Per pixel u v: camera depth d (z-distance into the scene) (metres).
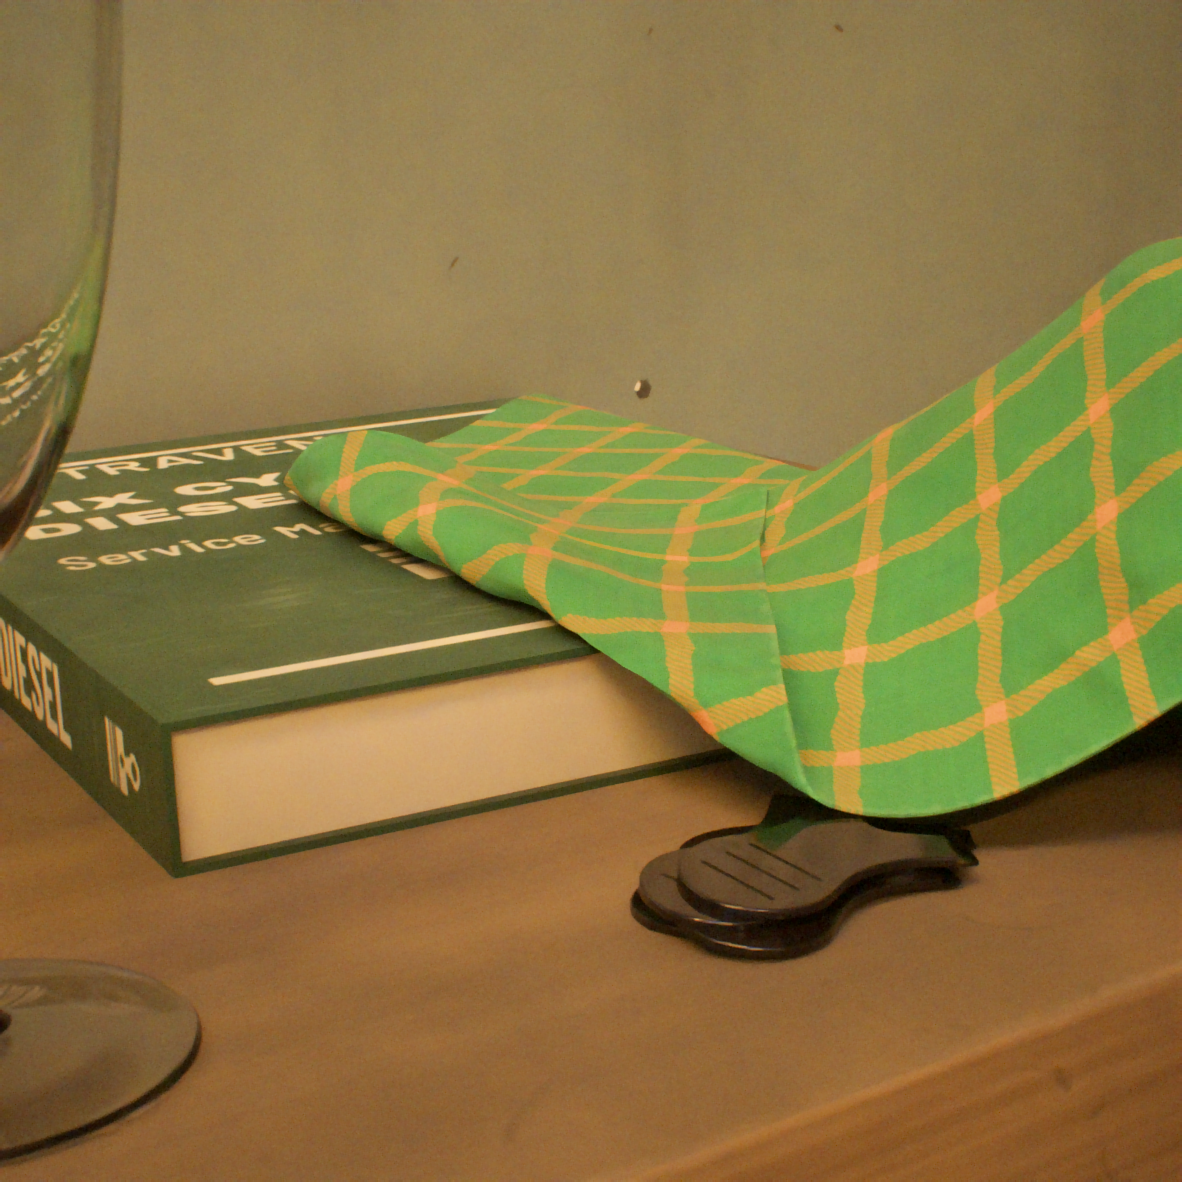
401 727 0.443
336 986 0.374
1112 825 0.432
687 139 0.960
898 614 0.459
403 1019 0.361
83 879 0.425
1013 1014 0.354
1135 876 0.407
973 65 1.042
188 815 0.426
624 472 0.616
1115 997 0.362
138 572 0.531
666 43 0.945
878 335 1.039
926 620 0.454
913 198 1.036
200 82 0.834
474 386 0.923
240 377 0.864
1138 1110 0.369
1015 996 0.361
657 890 0.388
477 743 0.452
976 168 1.054
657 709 0.470
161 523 0.582
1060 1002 0.358
